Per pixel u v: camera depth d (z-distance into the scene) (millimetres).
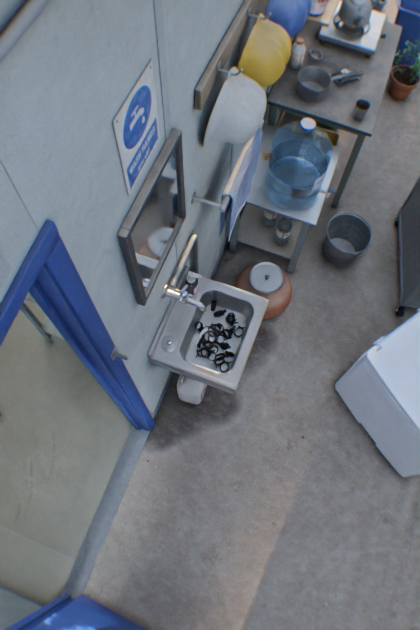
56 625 1849
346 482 2704
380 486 2694
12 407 2831
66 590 2497
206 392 2874
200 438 2786
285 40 1618
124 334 1640
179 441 2780
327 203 3299
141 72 1027
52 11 657
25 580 2511
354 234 3119
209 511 2652
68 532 2603
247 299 2201
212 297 2272
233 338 2269
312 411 2839
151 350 2072
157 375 2461
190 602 2489
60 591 2496
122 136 1052
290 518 2640
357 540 2597
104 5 780
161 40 1053
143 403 2275
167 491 2687
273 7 1716
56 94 755
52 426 2798
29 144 738
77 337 1341
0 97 628
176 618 2460
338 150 2697
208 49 1399
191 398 2710
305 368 2924
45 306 1126
